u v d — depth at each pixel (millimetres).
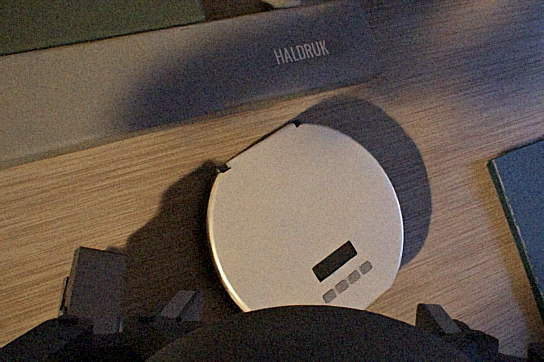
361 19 480
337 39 468
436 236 515
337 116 494
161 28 418
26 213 393
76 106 385
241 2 475
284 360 73
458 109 544
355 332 85
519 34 586
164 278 422
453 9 558
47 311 390
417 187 515
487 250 534
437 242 515
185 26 422
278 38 448
